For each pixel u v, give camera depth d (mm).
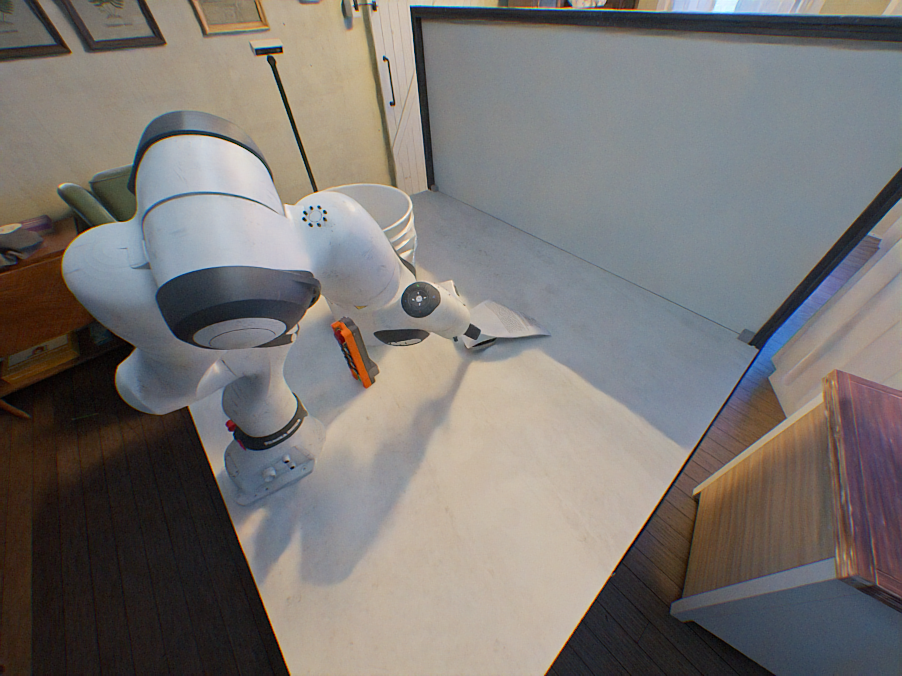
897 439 725
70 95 1514
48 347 1753
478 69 1220
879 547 590
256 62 1869
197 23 1652
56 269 1476
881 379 1239
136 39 1547
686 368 924
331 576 615
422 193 1737
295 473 737
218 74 1794
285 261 296
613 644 1095
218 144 289
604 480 722
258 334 286
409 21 2214
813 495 760
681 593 1182
